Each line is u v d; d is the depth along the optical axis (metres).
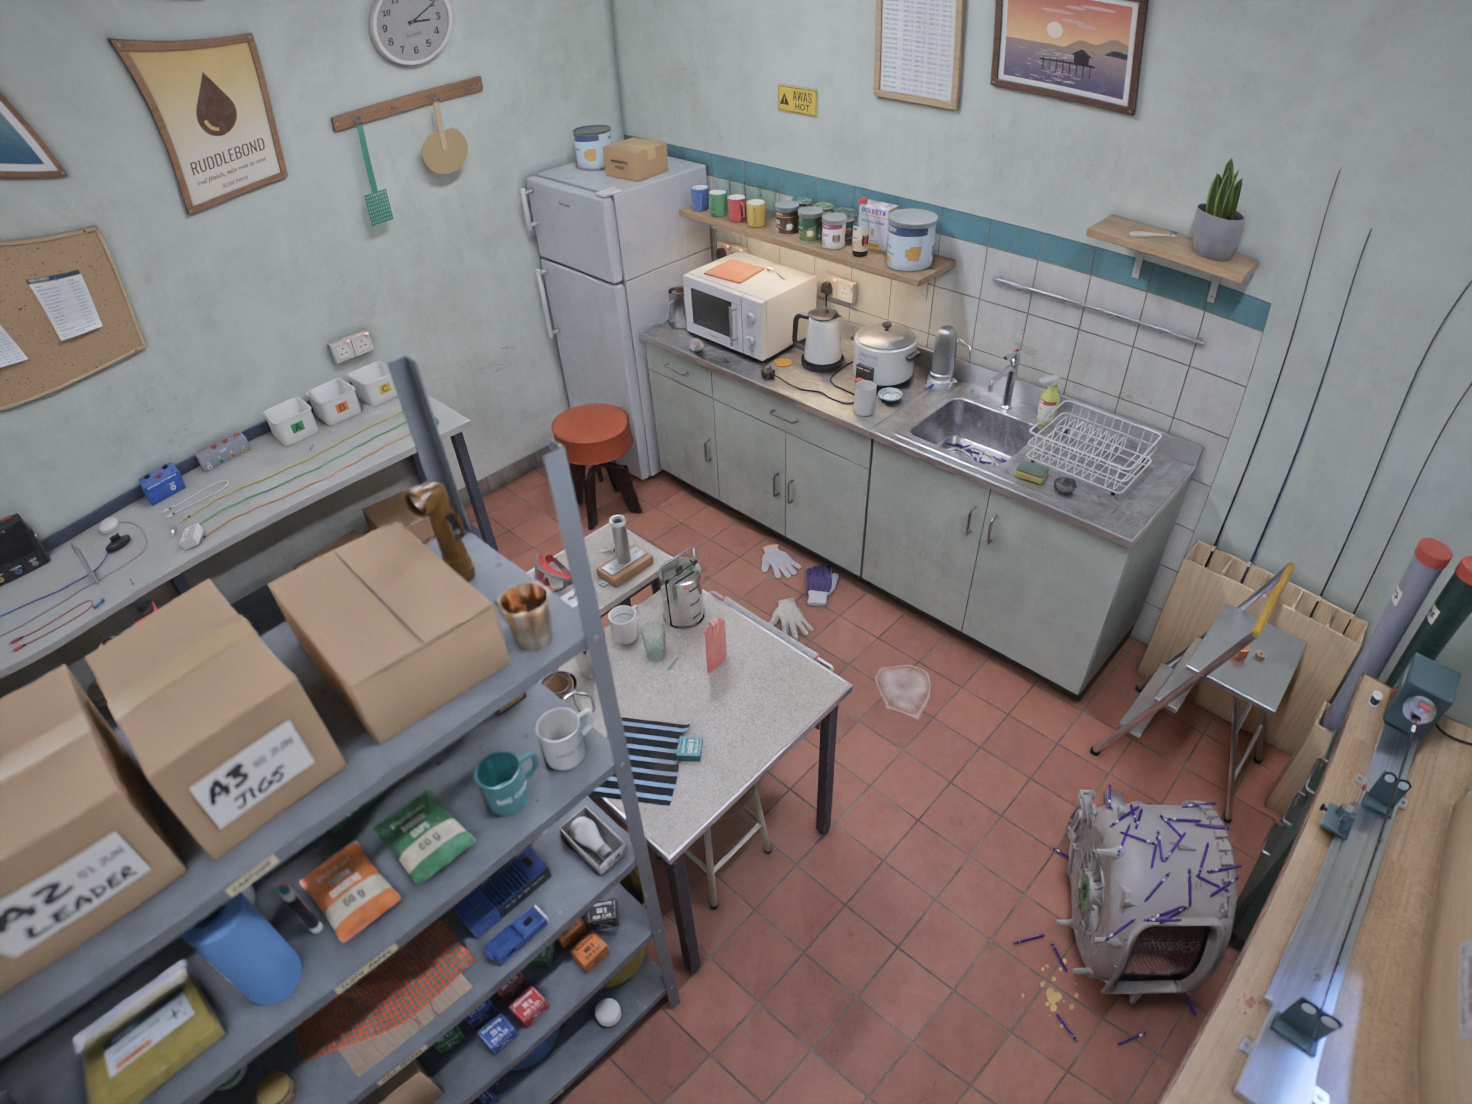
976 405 3.170
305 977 1.252
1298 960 1.495
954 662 3.307
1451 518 2.229
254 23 2.550
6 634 2.443
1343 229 2.080
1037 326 2.982
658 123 3.764
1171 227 2.472
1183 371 2.688
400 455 3.152
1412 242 1.978
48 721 0.969
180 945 1.276
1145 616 3.284
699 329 3.646
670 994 2.277
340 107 2.936
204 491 3.008
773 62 3.169
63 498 2.763
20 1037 0.880
